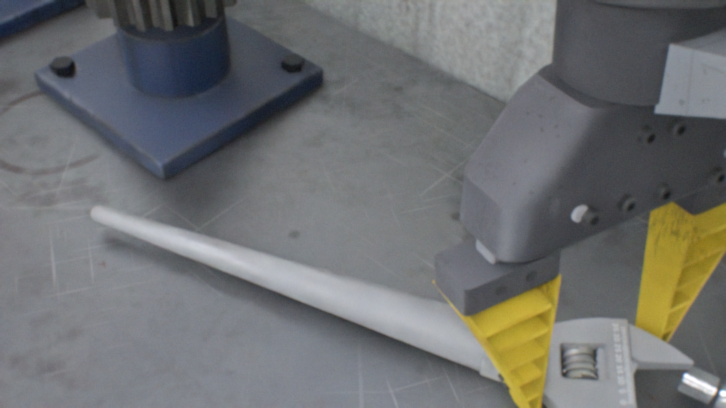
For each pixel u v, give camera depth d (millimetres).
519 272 258
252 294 369
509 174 239
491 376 329
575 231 249
